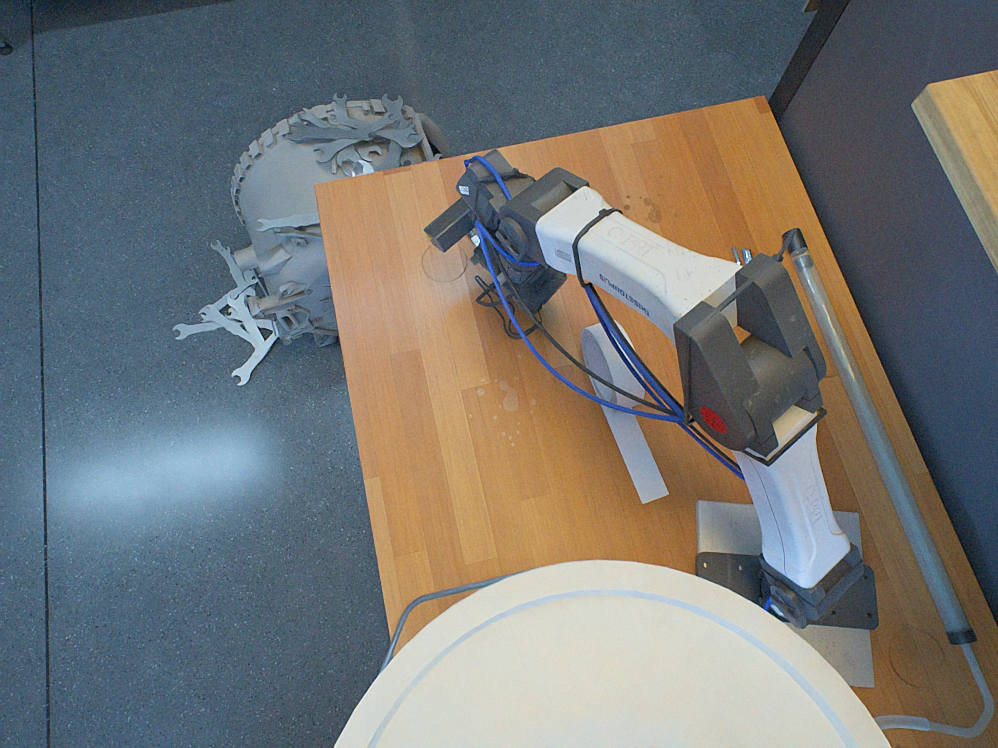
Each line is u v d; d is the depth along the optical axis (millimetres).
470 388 877
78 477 1735
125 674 1591
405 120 1466
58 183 2009
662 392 581
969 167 402
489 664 367
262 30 2195
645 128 1007
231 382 1818
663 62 2166
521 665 367
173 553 1677
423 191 970
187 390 1810
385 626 1626
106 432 1773
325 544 1686
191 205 1989
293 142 1450
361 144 1437
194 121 2082
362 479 1738
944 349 793
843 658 765
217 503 1716
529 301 798
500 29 2204
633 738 356
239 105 2102
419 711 359
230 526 1698
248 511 1710
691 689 364
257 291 1903
